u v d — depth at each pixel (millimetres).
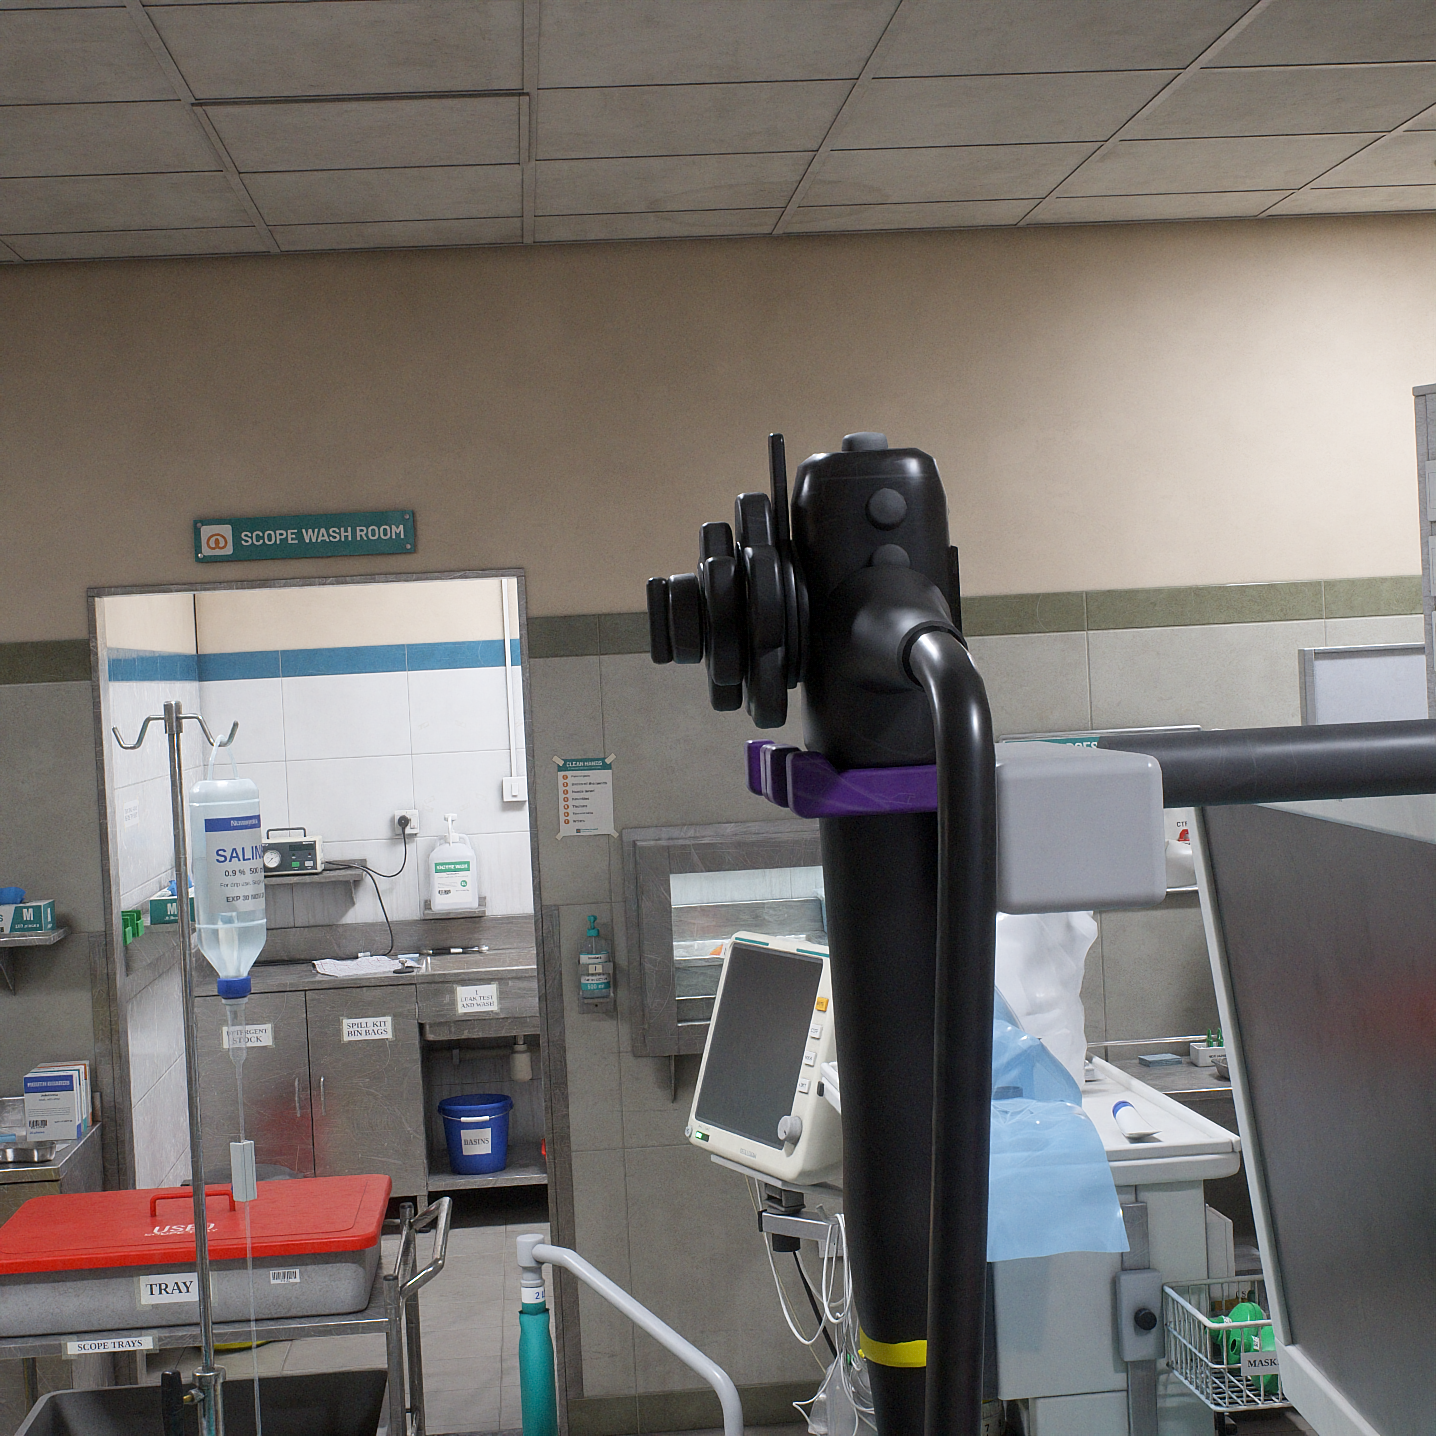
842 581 621
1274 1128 1357
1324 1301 1310
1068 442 6012
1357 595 6069
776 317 5951
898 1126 652
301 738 8788
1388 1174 1136
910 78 4403
